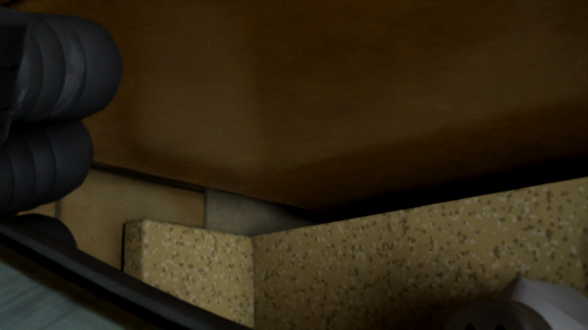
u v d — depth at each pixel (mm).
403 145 393
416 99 330
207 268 468
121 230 456
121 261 451
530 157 420
